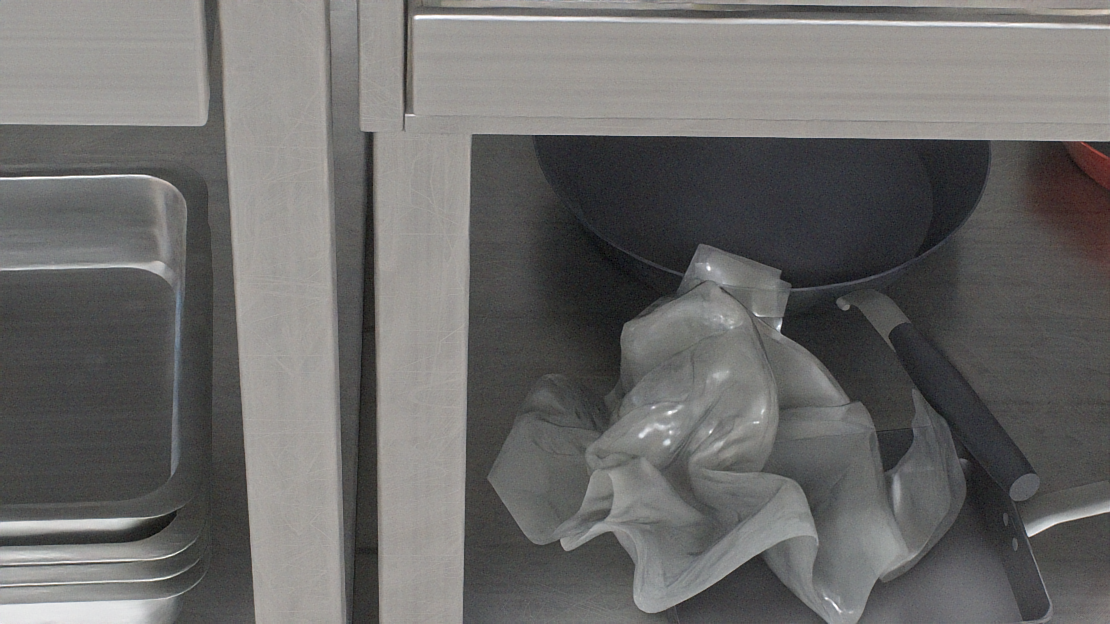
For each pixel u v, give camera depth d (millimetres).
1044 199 1721
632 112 1079
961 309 1648
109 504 1360
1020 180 1733
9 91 1019
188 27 1000
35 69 1012
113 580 1387
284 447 1187
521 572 1492
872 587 1487
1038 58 1064
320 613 1266
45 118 1029
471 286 1648
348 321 1638
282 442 1184
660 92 1072
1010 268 1675
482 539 1507
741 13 1051
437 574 1294
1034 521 1484
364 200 1716
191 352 1436
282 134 1062
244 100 1050
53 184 1532
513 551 1502
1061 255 1685
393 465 1241
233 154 1069
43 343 1527
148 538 1386
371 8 1045
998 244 1690
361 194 1718
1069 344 1630
